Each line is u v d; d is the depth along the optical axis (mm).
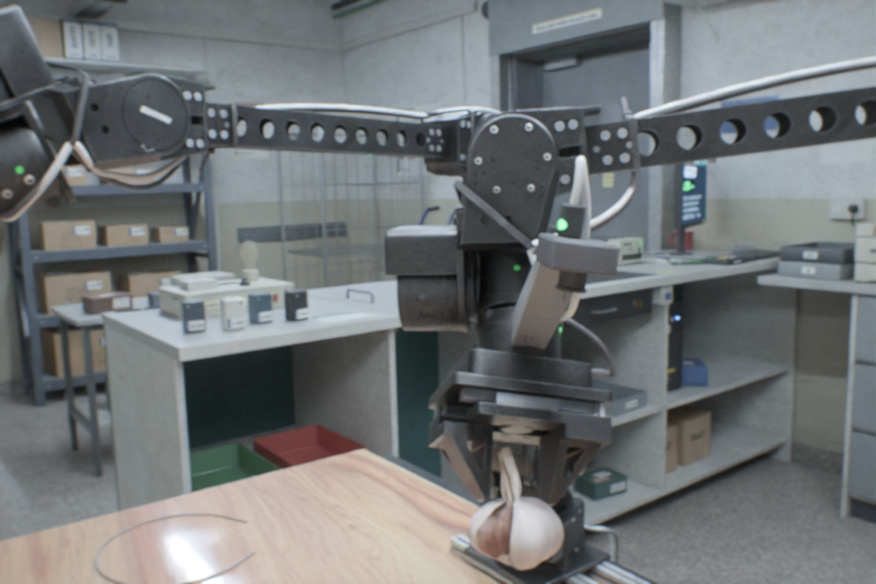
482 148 489
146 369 1897
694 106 531
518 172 487
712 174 3709
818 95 476
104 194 5242
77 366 4860
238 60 5729
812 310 3385
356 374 2231
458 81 5142
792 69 3347
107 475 3530
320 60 6142
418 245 519
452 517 1193
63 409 4633
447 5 5152
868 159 3133
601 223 493
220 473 2151
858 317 2797
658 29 3702
